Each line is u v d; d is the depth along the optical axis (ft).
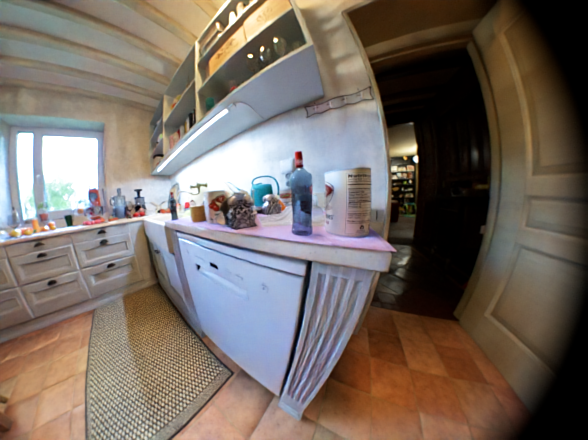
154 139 5.451
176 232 2.006
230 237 0.976
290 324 0.805
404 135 6.218
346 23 0.929
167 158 4.205
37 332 1.309
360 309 0.474
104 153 4.212
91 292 2.803
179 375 1.505
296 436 0.613
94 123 3.726
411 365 0.816
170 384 1.330
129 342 1.989
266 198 1.640
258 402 1.107
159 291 4.030
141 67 2.987
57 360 1.027
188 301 2.344
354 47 1.056
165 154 4.142
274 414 0.920
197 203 4.925
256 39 1.252
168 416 0.861
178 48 2.714
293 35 1.133
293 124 2.198
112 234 3.422
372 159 1.467
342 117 1.603
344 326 0.541
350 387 0.989
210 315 1.764
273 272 0.851
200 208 1.563
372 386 0.863
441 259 2.633
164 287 4.085
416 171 9.509
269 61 1.669
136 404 0.912
